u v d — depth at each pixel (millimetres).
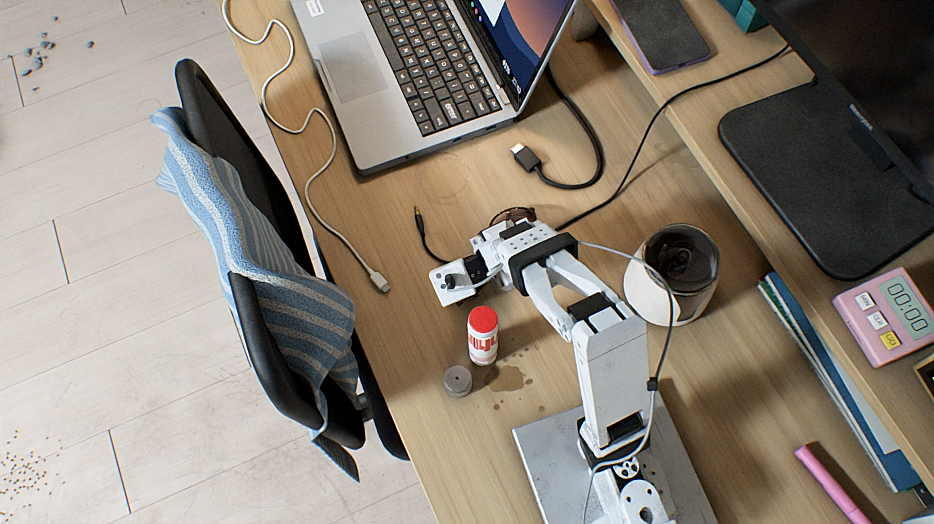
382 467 1498
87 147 1851
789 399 797
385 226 902
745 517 748
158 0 2051
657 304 793
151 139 1854
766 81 845
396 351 835
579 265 638
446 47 991
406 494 1474
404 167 936
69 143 1858
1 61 1980
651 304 800
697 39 862
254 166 984
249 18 1049
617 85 978
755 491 758
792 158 786
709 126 822
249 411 1555
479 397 809
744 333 830
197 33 1995
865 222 751
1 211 1781
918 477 729
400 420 802
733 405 796
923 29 589
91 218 1764
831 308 728
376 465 1500
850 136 793
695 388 805
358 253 887
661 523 664
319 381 734
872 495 752
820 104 814
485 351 776
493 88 962
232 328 1634
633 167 925
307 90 992
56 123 1886
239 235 709
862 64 657
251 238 723
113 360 1612
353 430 902
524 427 778
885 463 735
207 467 1509
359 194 922
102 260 1716
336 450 940
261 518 1464
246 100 1895
